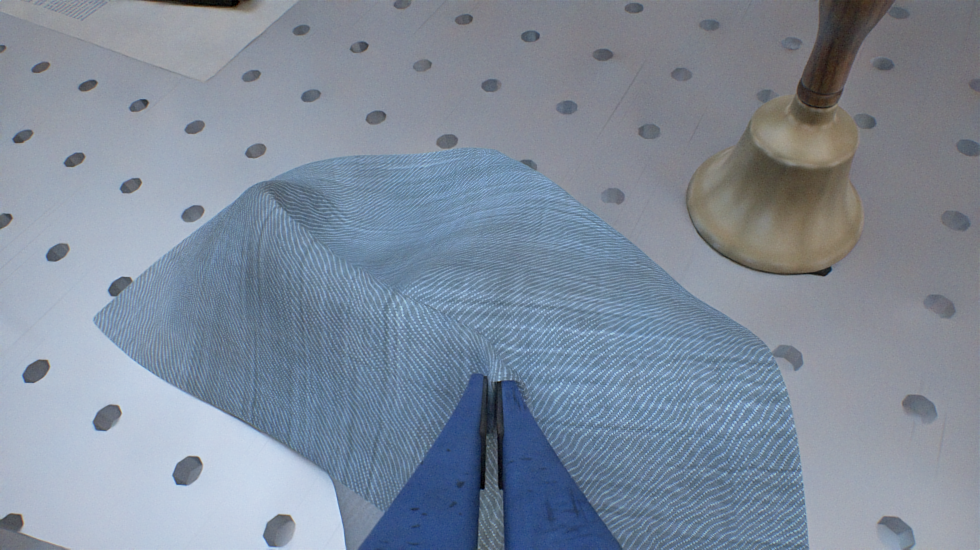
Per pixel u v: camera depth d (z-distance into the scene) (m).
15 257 0.337
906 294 0.277
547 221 0.275
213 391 0.271
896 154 0.324
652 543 0.210
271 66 0.414
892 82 0.354
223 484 0.256
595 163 0.339
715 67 0.374
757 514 0.195
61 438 0.274
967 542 0.220
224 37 0.438
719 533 0.201
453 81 0.389
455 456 0.119
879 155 0.324
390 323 0.203
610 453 0.206
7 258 0.338
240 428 0.269
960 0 0.390
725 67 0.374
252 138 0.375
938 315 0.283
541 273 0.239
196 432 0.270
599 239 0.271
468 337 0.190
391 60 0.406
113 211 0.351
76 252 0.336
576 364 0.208
